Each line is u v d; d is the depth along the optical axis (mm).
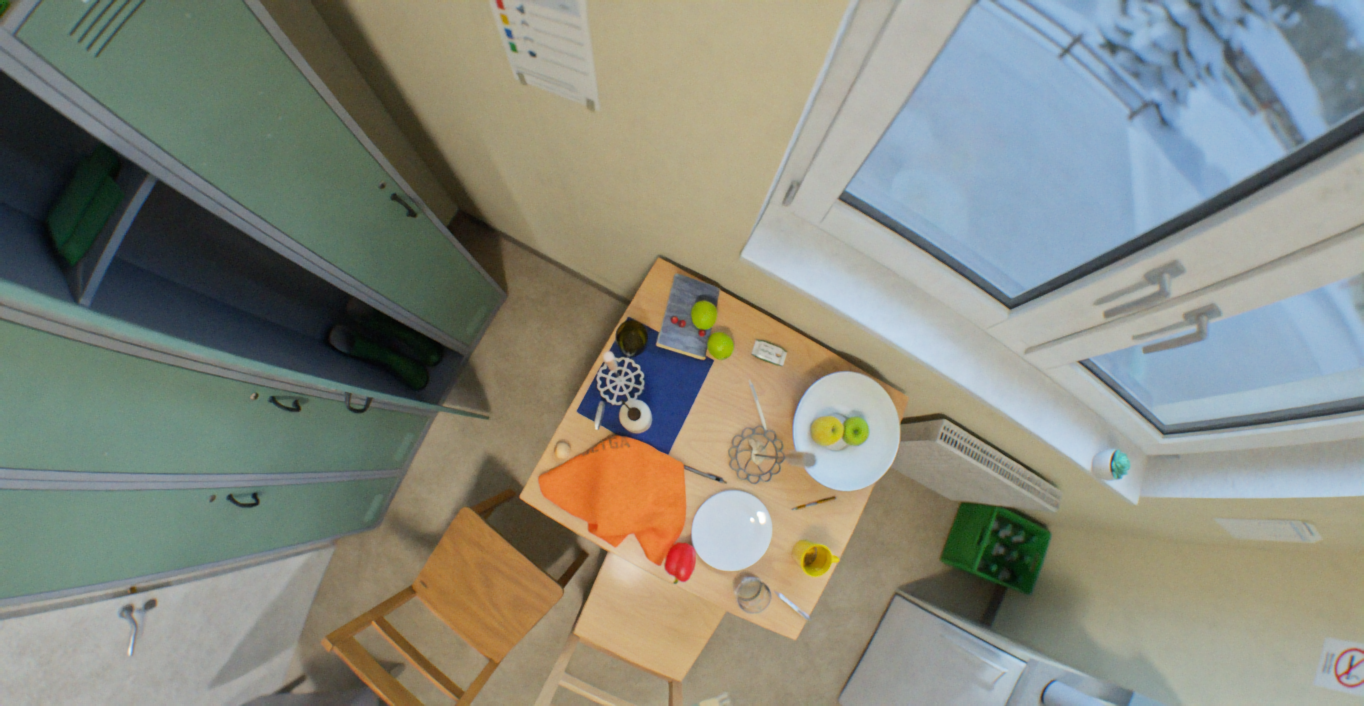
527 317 1887
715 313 1086
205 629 870
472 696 970
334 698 1100
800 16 410
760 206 796
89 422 378
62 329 305
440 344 1761
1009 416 904
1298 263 270
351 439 1222
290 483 990
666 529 1014
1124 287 547
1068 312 688
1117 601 1057
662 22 506
